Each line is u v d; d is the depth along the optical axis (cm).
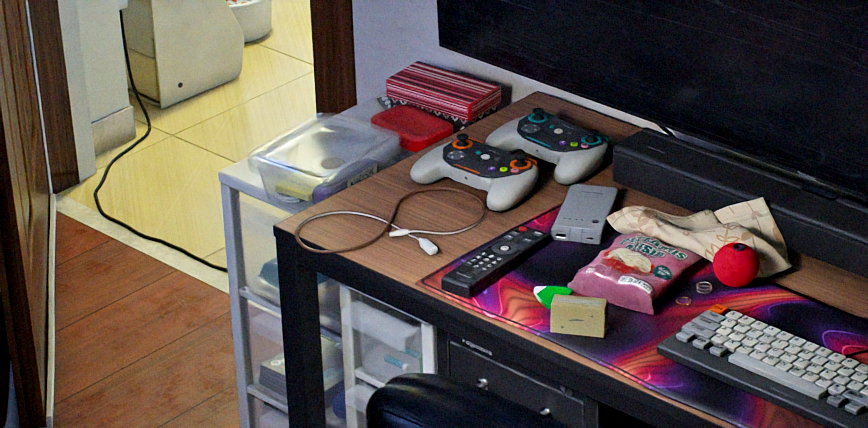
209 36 496.6
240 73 507.9
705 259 294.5
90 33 463.6
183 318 416.6
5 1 383.7
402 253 298.2
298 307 309.8
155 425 385.7
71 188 462.9
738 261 284.6
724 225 293.0
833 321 280.3
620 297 283.7
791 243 294.7
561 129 320.1
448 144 317.2
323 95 378.3
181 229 446.6
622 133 328.0
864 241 286.9
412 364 391.7
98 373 400.6
